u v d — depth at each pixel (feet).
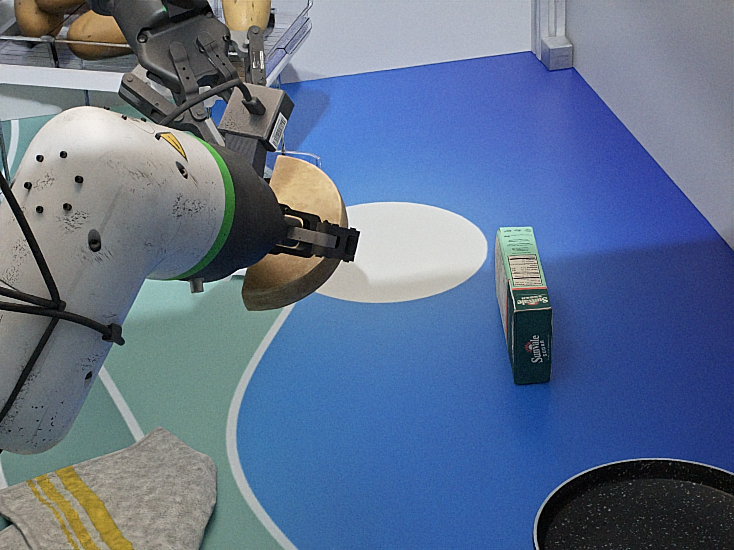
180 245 3.644
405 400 5.703
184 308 6.283
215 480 5.299
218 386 5.825
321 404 5.704
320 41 7.960
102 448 5.540
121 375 5.910
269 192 4.090
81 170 3.420
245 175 3.895
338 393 5.756
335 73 8.056
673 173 6.972
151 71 4.563
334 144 7.430
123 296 3.546
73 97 7.815
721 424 5.505
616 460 5.363
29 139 7.612
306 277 4.376
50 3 6.342
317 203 4.488
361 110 7.724
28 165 3.492
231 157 3.899
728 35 6.213
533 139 7.386
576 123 7.507
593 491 5.180
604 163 7.158
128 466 5.390
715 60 6.366
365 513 5.187
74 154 3.423
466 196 6.954
